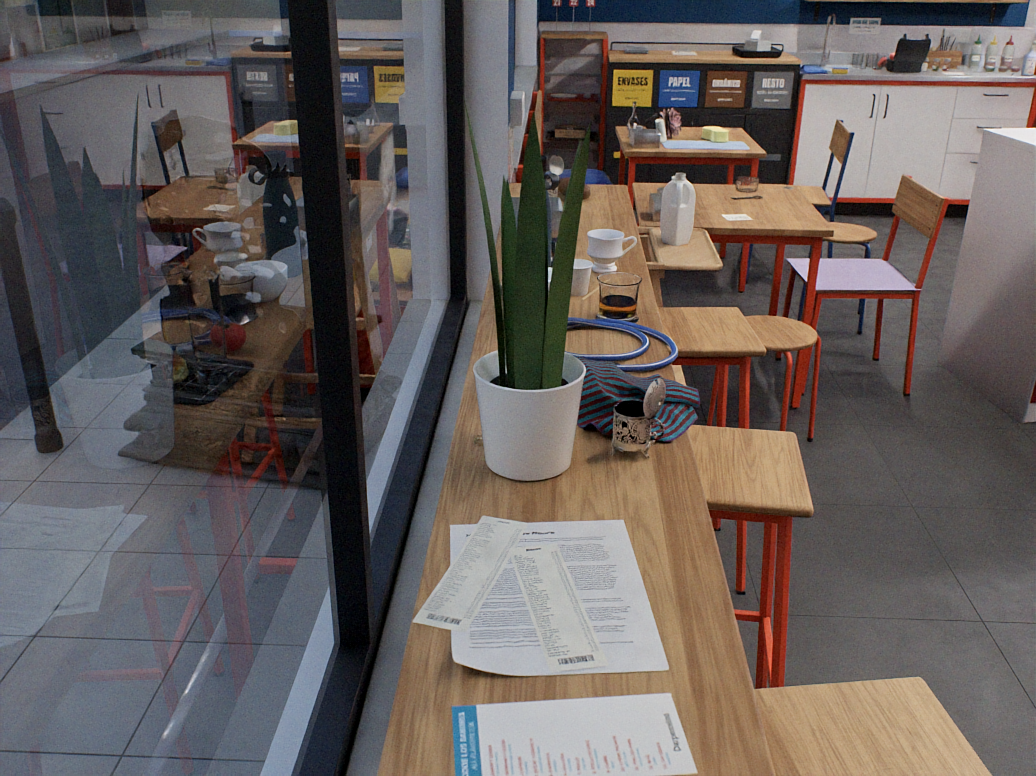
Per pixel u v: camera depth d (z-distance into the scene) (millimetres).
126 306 5270
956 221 6563
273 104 11571
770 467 1955
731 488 1879
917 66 6344
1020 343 3797
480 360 1337
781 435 2081
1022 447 3644
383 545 1872
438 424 2409
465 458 1377
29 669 2507
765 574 2221
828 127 6419
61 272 5790
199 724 2337
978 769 1247
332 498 1499
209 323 3280
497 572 1129
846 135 4966
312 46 1229
